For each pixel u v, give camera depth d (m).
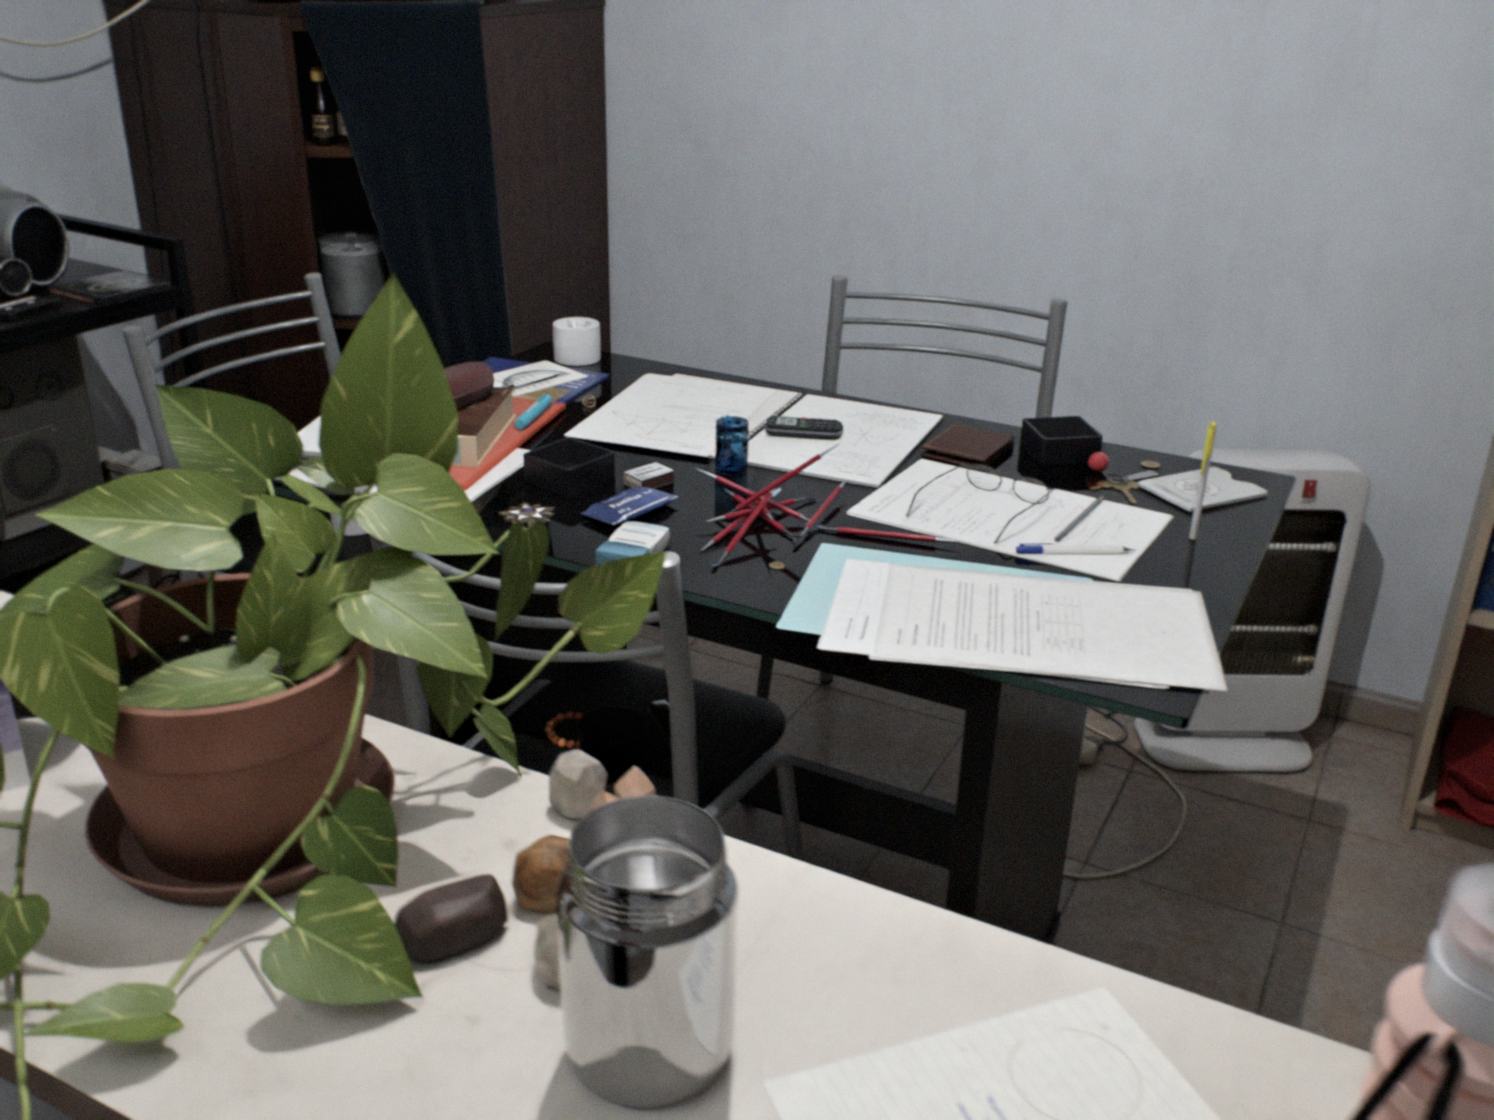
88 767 0.955
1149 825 2.415
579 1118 0.691
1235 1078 0.723
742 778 1.735
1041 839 1.888
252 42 2.562
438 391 0.894
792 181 2.860
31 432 2.352
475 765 0.967
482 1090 0.706
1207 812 2.453
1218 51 2.406
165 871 0.848
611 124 3.004
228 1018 0.747
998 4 2.544
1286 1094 0.714
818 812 1.961
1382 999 2.042
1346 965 2.106
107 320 2.279
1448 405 2.447
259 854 0.834
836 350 2.453
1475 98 2.258
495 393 1.948
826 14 2.698
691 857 0.710
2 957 0.733
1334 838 2.393
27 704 0.757
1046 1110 0.700
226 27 2.577
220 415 0.881
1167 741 2.603
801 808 1.972
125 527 0.841
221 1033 0.737
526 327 2.895
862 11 2.664
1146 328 2.640
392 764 0.966
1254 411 2.605
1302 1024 1.993
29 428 2.352
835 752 2.601
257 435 0.886
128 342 2.066
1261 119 2.415
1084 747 2.559
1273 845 2.371
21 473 2.351
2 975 0.730
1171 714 1.339
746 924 0.823
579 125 2.907
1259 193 2.460
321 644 0.841
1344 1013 2.014
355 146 2.610
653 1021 0.666
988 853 1.605
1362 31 2.296
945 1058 0.730
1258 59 2.382
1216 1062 0.733
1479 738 2.502
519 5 2.644
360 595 0.836
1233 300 2.548
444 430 0.898
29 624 0.767
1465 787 2.376
